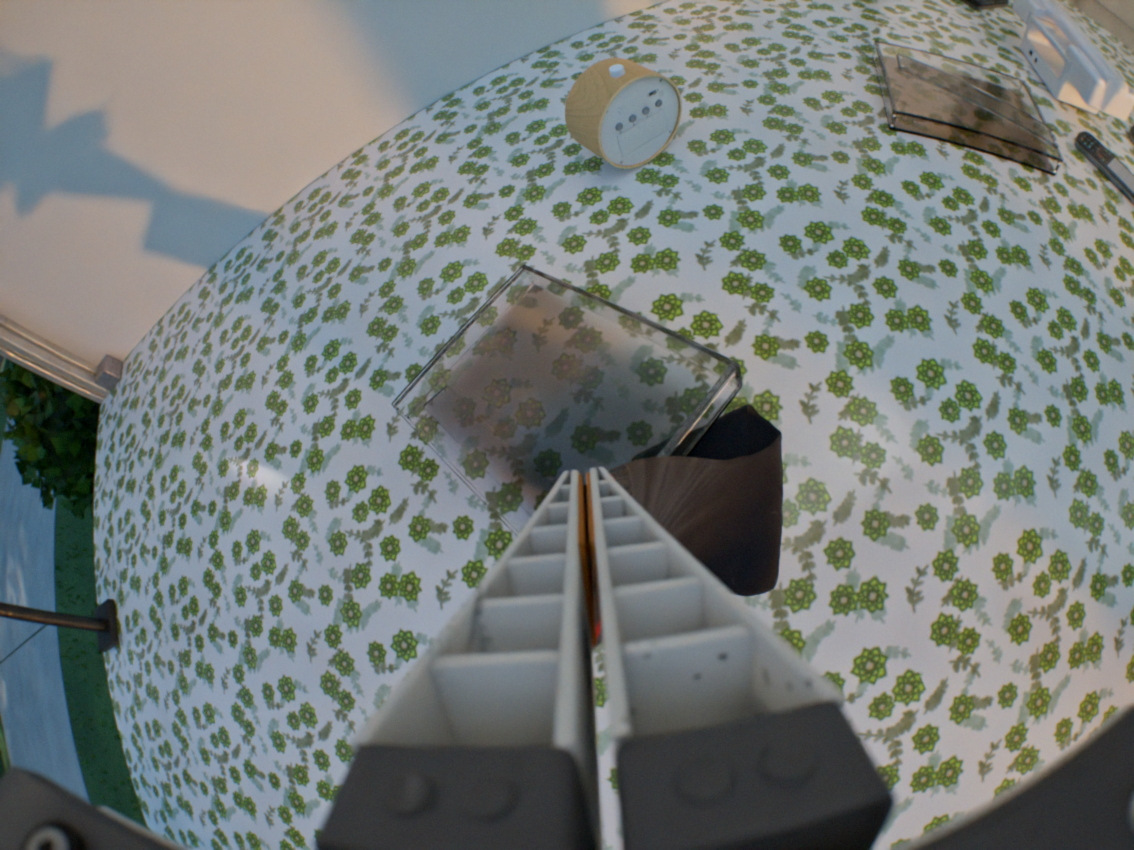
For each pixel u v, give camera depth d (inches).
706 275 13.42
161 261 19.53
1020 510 9.10
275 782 11.72
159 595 15.59
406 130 20.19
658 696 2.05
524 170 16.79
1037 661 7.76
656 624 2.57
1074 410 9.21
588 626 3.37
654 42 18.02
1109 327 9.30
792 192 13.61
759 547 10.45
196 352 19.55
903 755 8.20
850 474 10.74
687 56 17.12
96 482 19.95
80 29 7.74
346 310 16.88
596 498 4.18
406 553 13.10
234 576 14.61
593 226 15.02
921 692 8.61
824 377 11.64
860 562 10.05
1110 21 17.68
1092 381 9.18
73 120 10.66
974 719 7.90
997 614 8.56
